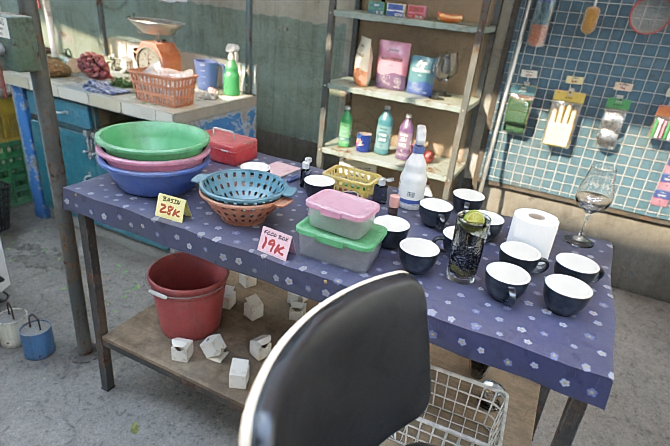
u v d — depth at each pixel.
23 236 2.645
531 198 2.761
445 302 1.060
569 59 2.403
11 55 1.341
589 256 1.326
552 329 1.008
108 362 1.703
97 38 3.784
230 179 1.388
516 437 1.418
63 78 2.501
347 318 0.714
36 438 1.554
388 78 2.631
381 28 2.782
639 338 2.329
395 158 2.767
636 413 1.891
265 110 3.338
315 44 3.011
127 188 1.387
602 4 2.279
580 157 2.537
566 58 2.408
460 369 1.652
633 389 2.009
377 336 0.773
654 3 2.156
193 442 1.585
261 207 1.230
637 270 2.651
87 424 1.614
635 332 2.369
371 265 1.173
